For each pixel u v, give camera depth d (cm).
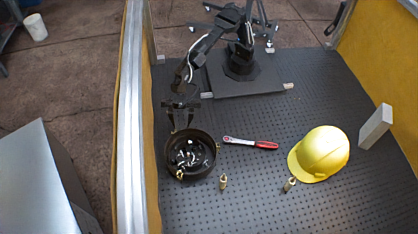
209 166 97.2
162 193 94.7
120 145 41.3
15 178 119.0
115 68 249.3
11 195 113.0
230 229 87.2
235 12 93.7
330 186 97.6
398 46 102.6
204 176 98.0
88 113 214.1
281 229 87.3
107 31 289.2
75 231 105.8
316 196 95.0
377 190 96.0
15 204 110.4
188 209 91.3
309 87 131.0
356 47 133.1
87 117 211.5
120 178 37.8
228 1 337.3
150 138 98.4
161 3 330.2
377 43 116.3
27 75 242.8
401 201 92.6
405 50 98.9
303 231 86.7
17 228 103.1
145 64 112.1
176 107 83.4
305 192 96.1
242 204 93.0
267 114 119.2
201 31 290.2
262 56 140.7
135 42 58.0
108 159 188.2
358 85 134.0
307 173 98.6
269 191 96.3
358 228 86.6
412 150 101.8
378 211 90.4
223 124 115.0
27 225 104.7
